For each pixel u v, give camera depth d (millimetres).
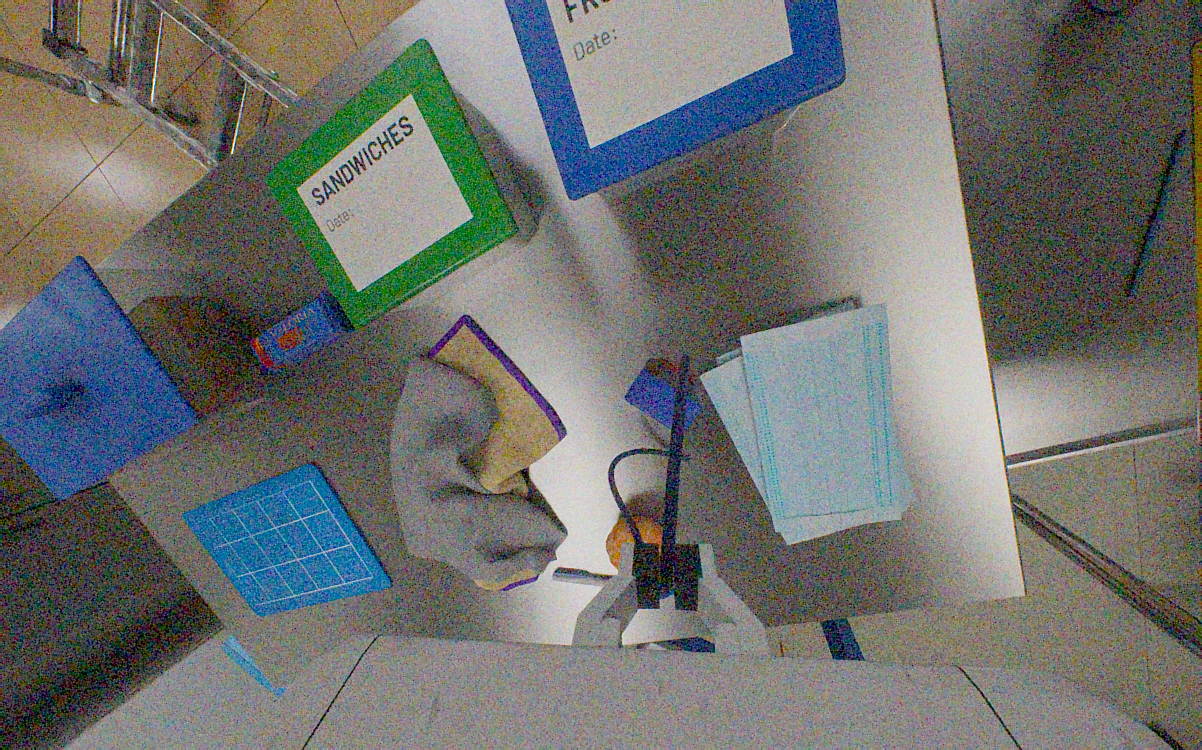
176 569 1411
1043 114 469
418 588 470
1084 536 1143
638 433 344
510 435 350
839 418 289
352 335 371
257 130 1028
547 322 328
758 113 199
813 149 253
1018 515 486
